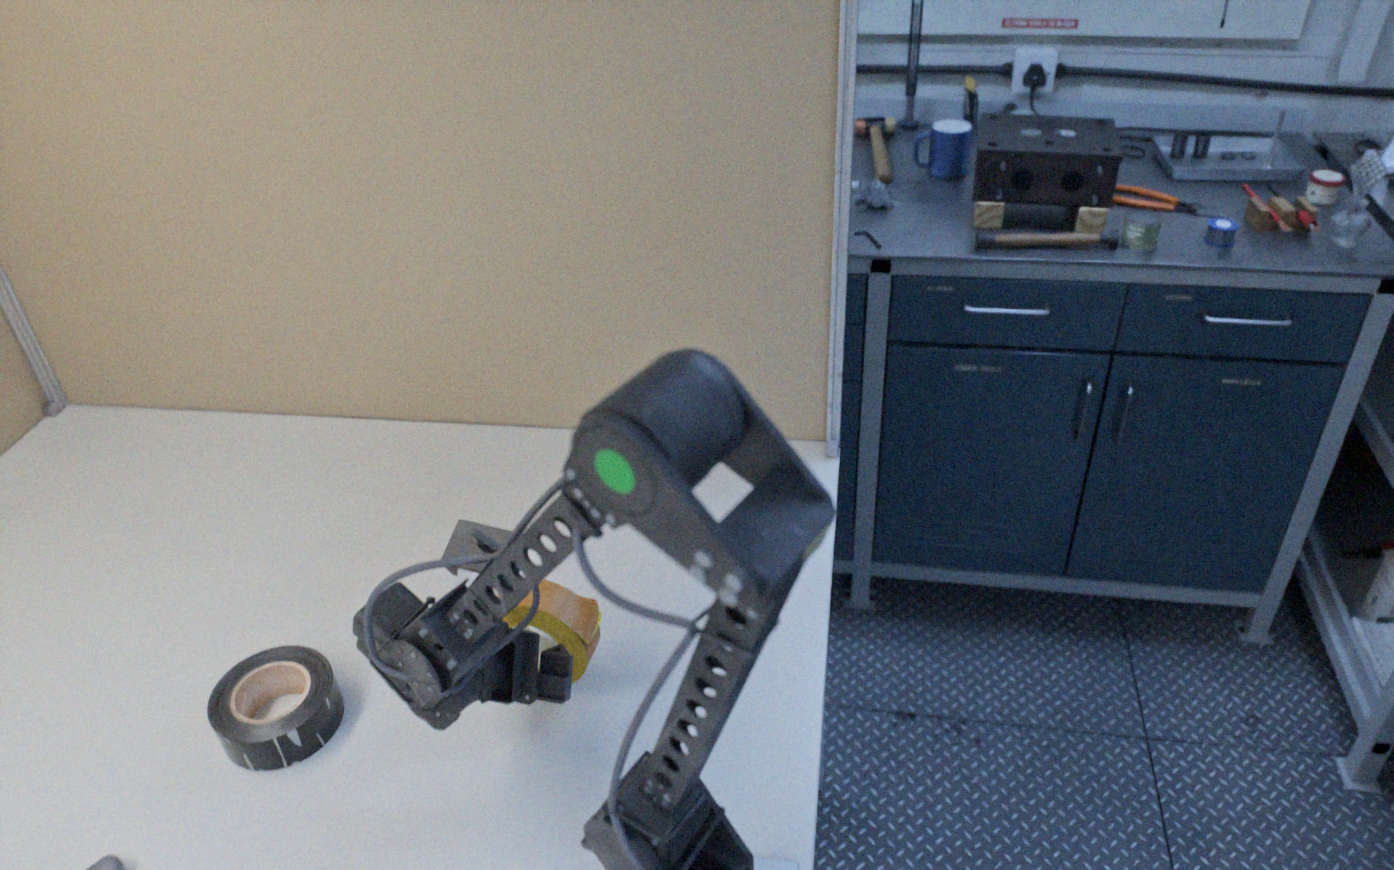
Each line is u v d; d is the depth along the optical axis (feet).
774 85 3.911
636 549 4.303
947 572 7.253
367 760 3.498
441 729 2.934
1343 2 6.639
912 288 5.975
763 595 1.709
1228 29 6.784
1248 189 6.061
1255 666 6.932
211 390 5.249
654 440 1.677
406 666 2.745
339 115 4.244
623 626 3.949
